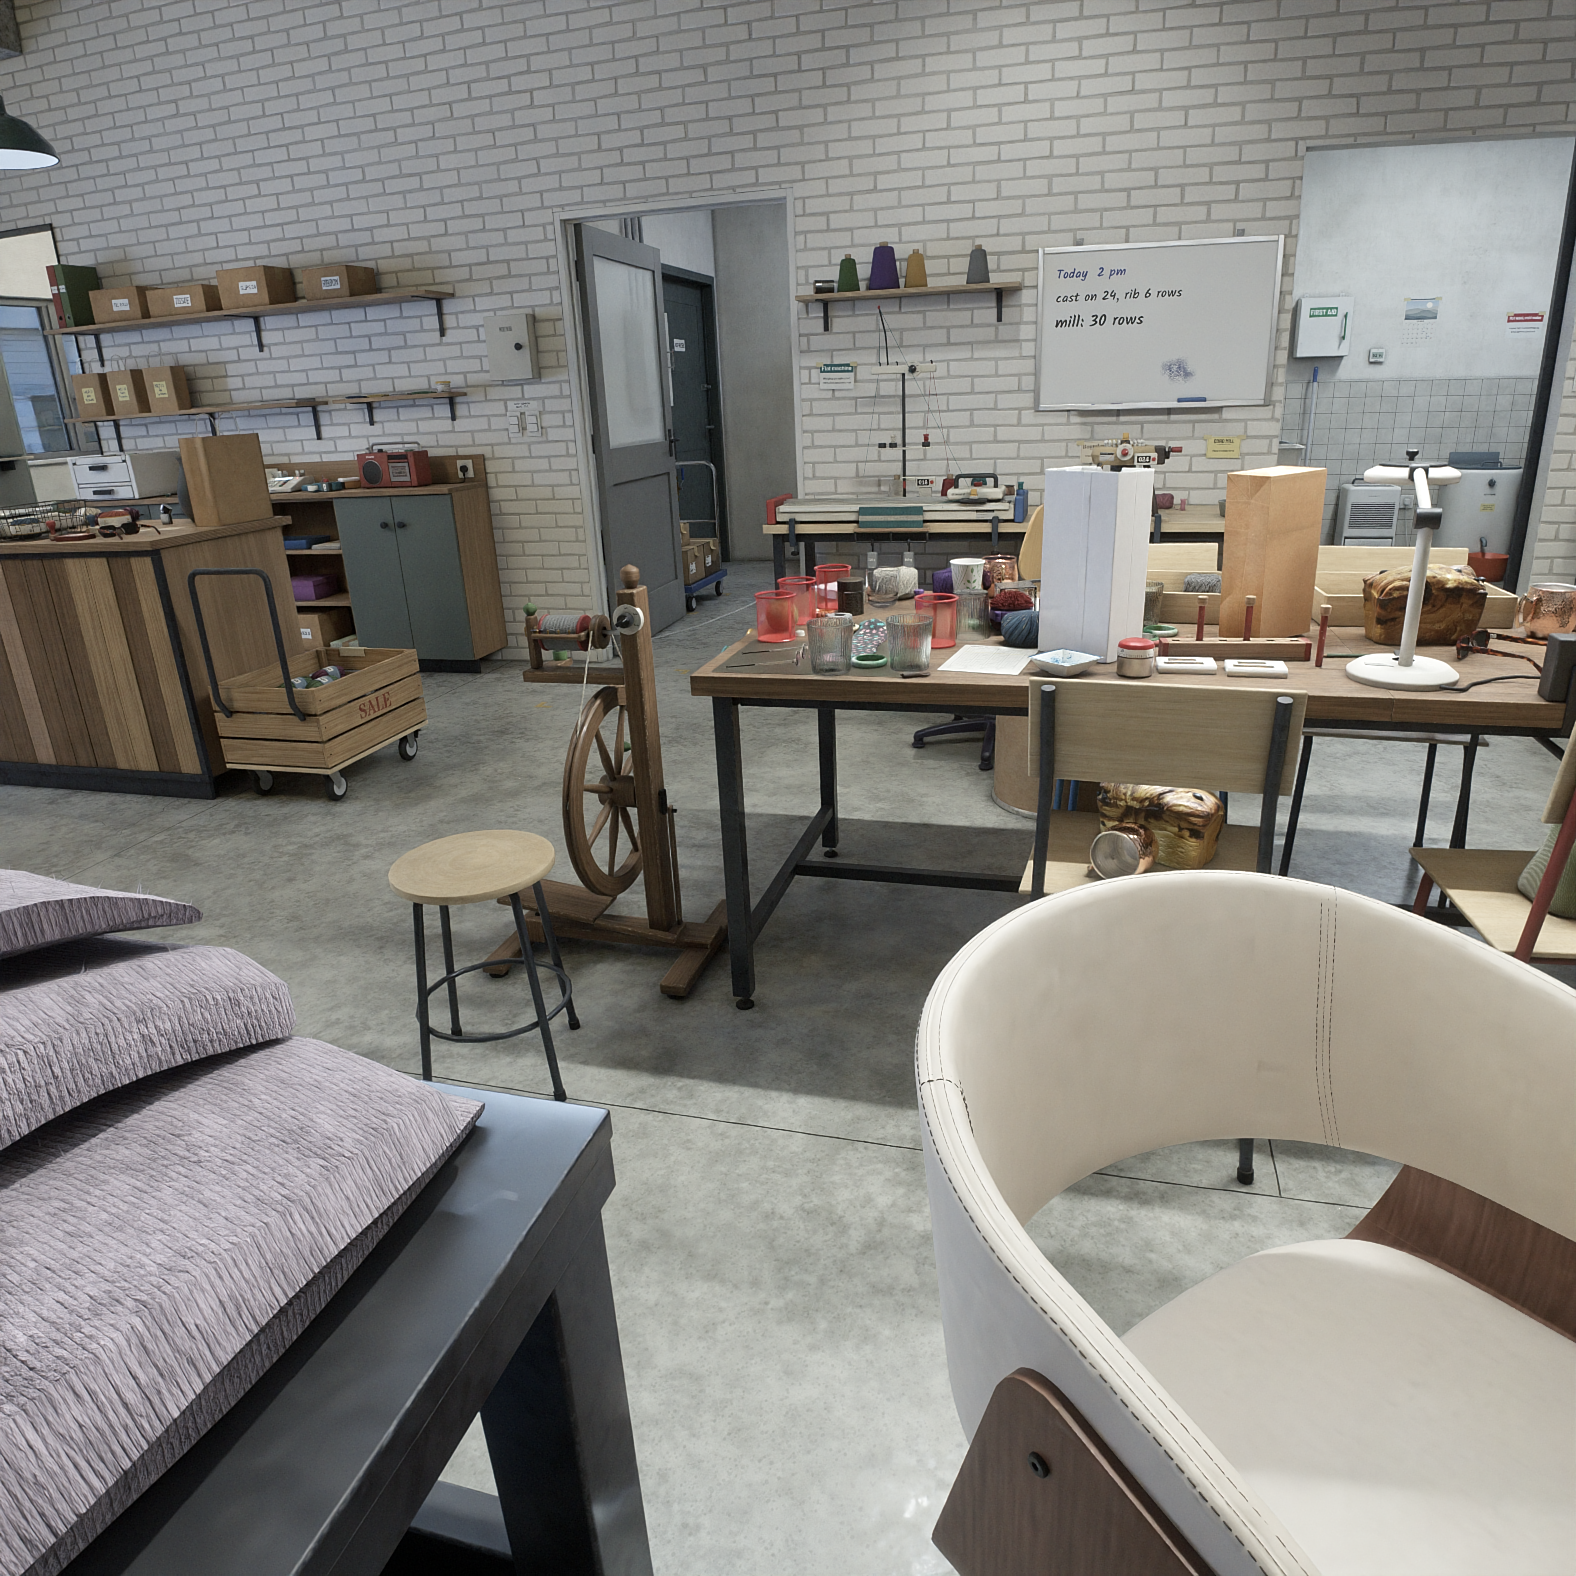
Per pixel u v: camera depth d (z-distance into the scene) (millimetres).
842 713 4296
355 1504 233
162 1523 225
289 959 2539
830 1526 1199
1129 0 3786
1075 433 4363
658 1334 1468
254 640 3769
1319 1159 1736
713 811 3341
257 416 5365
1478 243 6403
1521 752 3535
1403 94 3662
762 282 7642
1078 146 3998
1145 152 3945
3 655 3661
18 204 5309
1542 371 3951
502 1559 416
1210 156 3892
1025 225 4143
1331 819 3070
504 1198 320
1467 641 1880
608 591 5312
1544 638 1980
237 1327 240
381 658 3908
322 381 5197
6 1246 224
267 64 4712
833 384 4547
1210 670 1833
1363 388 6851
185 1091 284
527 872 1875
